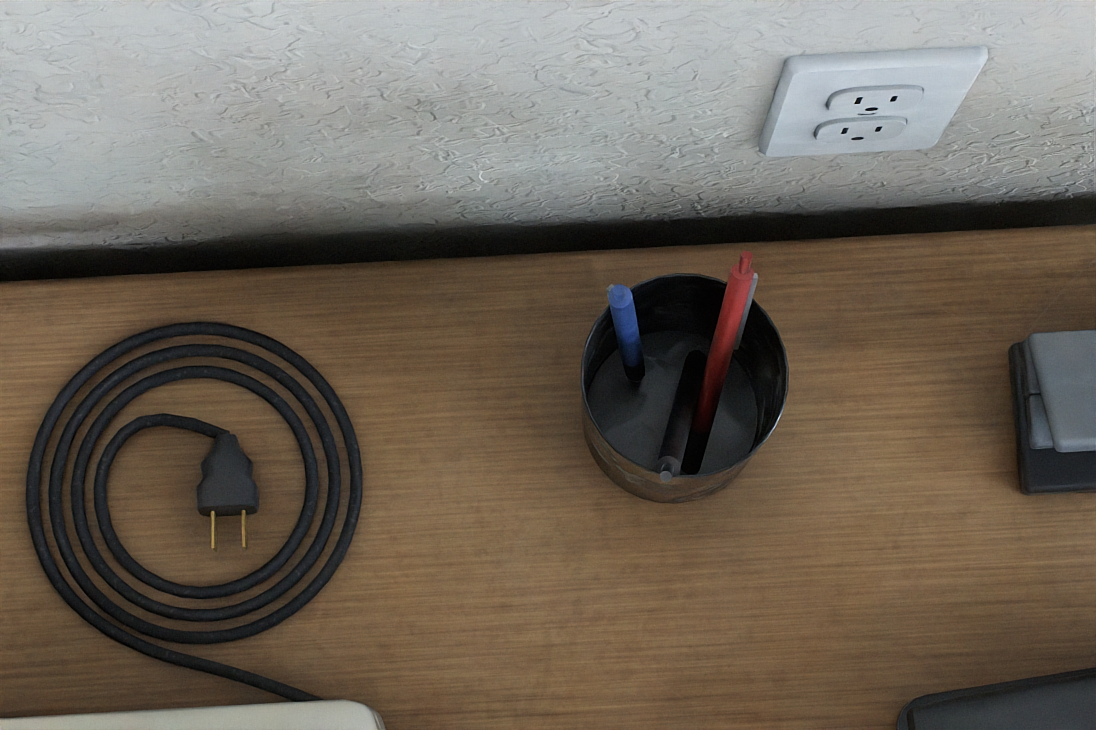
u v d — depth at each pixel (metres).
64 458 0.987
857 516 0.988
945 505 0.989
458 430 0.994
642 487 0.948
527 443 0.993
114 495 0.989
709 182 0.973
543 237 1.053
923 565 0.985
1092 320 1.003
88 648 0.977
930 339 1.002
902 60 0.808
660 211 1.017
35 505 0.983
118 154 0.883
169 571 0.983
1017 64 0.832
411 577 0.983
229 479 0.970
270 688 0.963
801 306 1.004
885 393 0.997
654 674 0.976
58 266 1.057
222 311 1.003
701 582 0.983
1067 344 0.956
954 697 0.965
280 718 0.890
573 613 0.981
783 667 0.977
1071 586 0.983
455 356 1.000
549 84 0.825
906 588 0.983
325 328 1.001
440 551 0.985
